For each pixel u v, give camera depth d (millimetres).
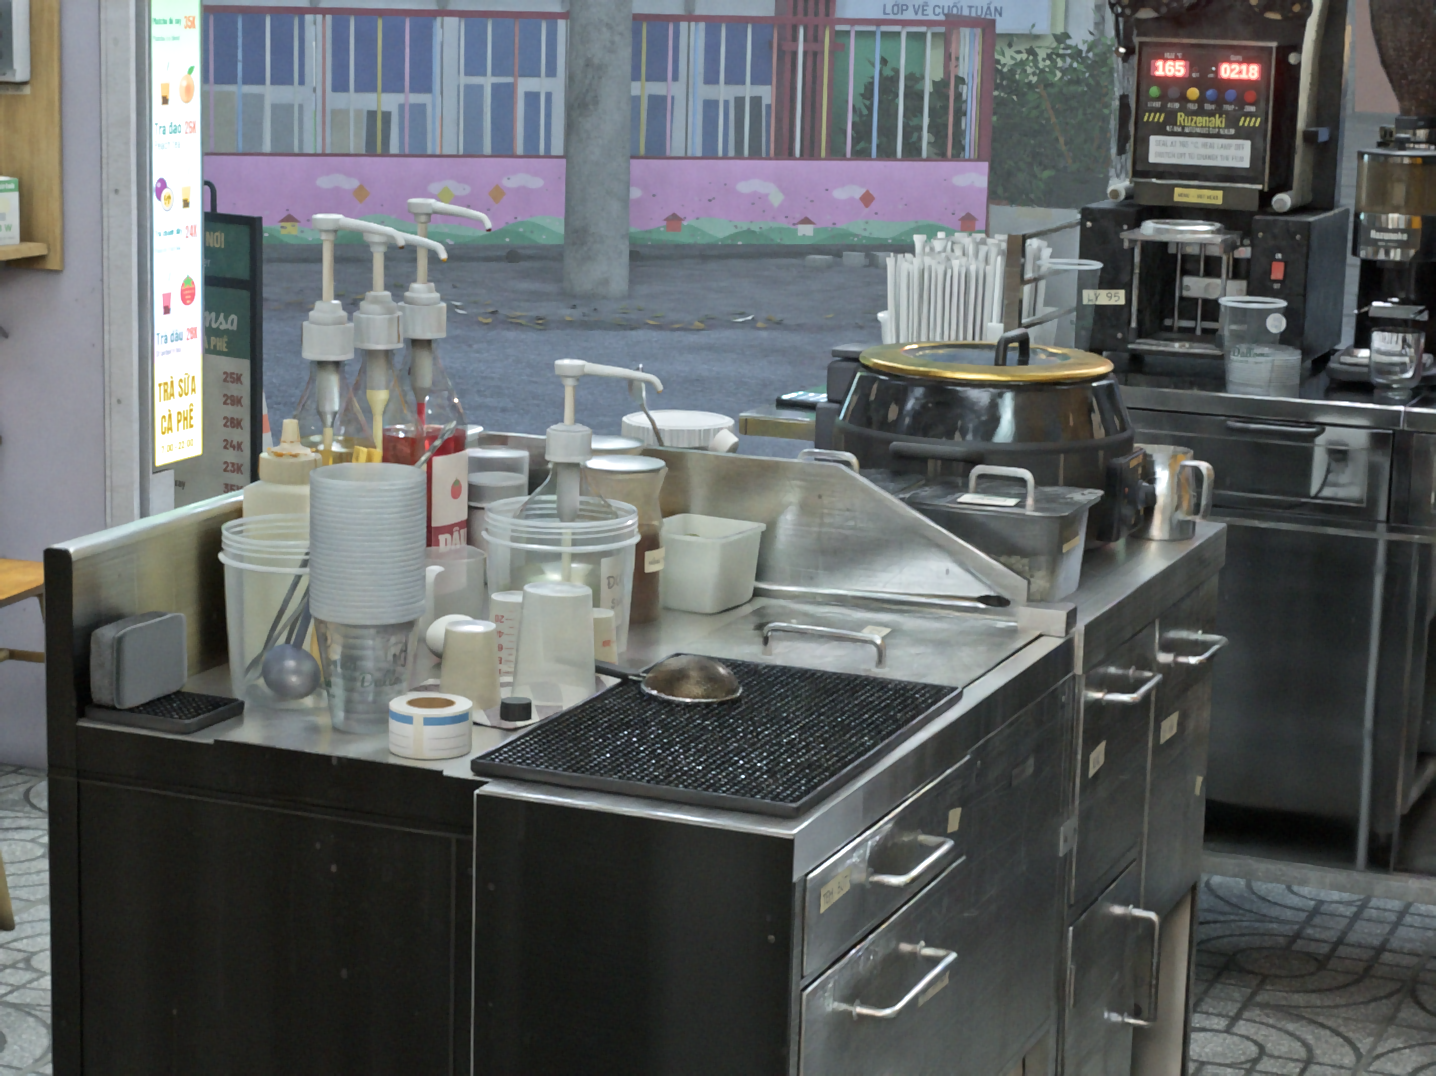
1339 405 4156
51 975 2561
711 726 2507
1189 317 4634
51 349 5300
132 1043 2544
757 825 2267
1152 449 3438
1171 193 4438
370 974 2442
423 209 2883
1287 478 4204
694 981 2301
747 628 2900
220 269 6418
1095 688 3022
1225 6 4534
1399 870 4265
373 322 2811
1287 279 4388
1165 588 3247
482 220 2865
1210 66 4394
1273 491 4215
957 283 4438
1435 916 4832
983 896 2736
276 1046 2489
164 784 2488
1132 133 4452
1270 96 4367
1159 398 4250
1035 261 4705
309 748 2448
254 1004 2490
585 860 2319
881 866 2446
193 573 2663
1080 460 3210
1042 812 2894
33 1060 4061
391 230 2710
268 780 2445
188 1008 2516
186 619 2660
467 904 2397
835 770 2395
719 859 2275
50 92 5194
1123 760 3158
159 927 2514
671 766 2387
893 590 3003
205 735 2479
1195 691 3438
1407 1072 4150
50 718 2517
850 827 2371
